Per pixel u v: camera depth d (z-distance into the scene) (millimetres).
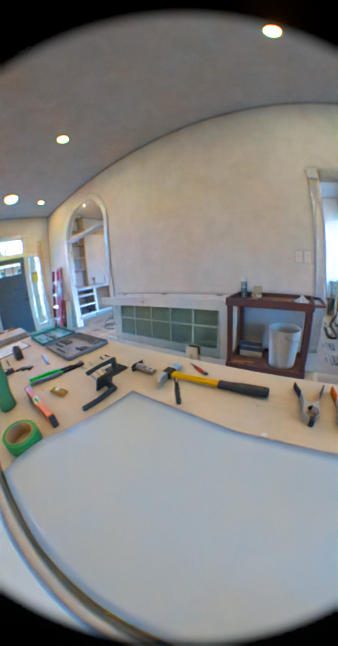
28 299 3974
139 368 660
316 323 1664
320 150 1029
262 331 2026
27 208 2953
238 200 1699
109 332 3718
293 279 1686
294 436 329
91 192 2777
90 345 923
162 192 2106
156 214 2260
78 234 3274
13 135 818
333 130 823
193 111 1273
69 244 3670
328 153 1000
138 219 2431
